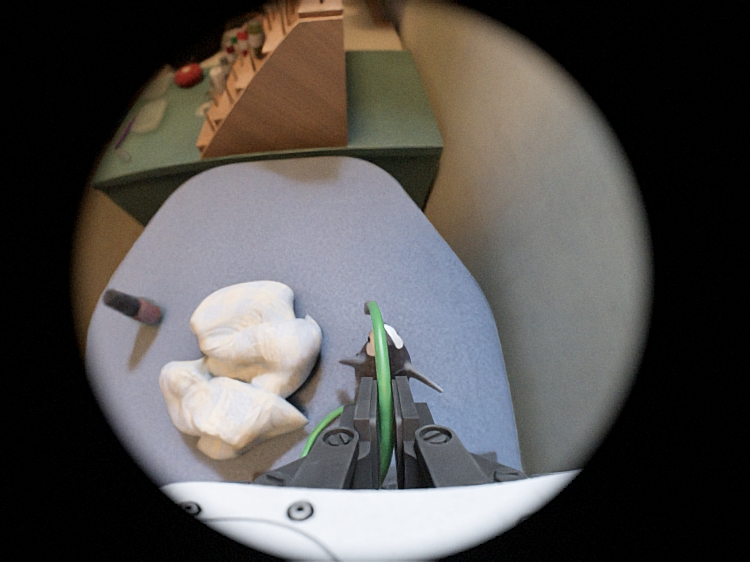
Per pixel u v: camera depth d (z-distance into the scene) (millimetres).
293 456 213
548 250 208
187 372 190
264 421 182
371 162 411
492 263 302
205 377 211
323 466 59
